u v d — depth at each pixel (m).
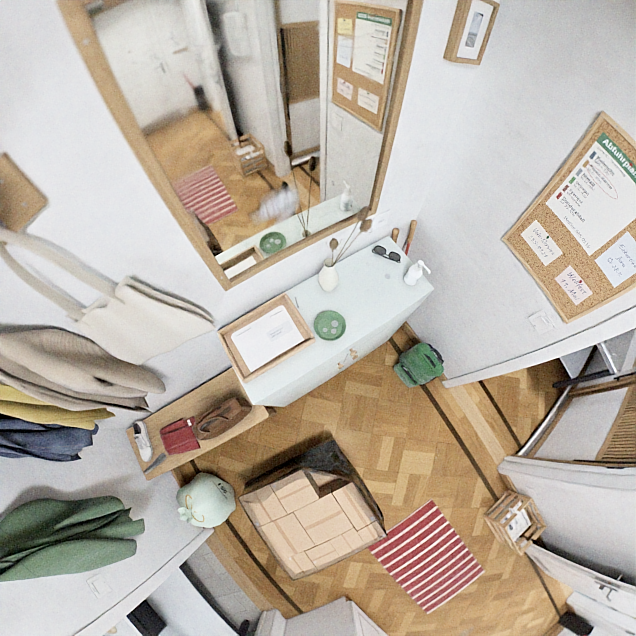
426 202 1.054
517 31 0.277
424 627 0.990
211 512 1.156
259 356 0.923
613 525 0.479
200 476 1.400
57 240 0.322
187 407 1.300
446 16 0.290
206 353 1.122
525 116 0.450
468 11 0.258
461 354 1.408
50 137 0.190
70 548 0.357
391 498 1.482
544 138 0.443
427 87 0.488
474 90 0.528
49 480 0.558
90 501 0.633
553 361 1.787
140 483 1.103
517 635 0.725
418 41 0.349
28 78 0.100
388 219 1.036
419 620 1.031
